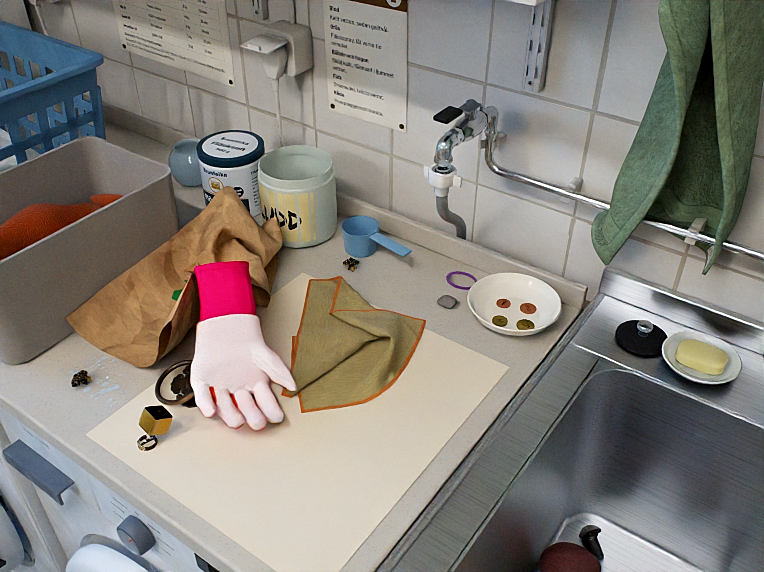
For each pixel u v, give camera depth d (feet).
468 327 3.236
